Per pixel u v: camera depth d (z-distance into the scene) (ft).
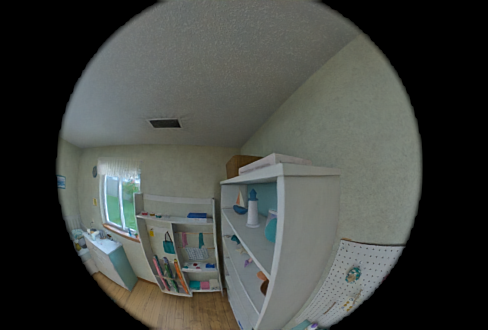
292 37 0.465
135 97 1.108
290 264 0.478
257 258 0.775
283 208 0.531
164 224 3.170
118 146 2.814
